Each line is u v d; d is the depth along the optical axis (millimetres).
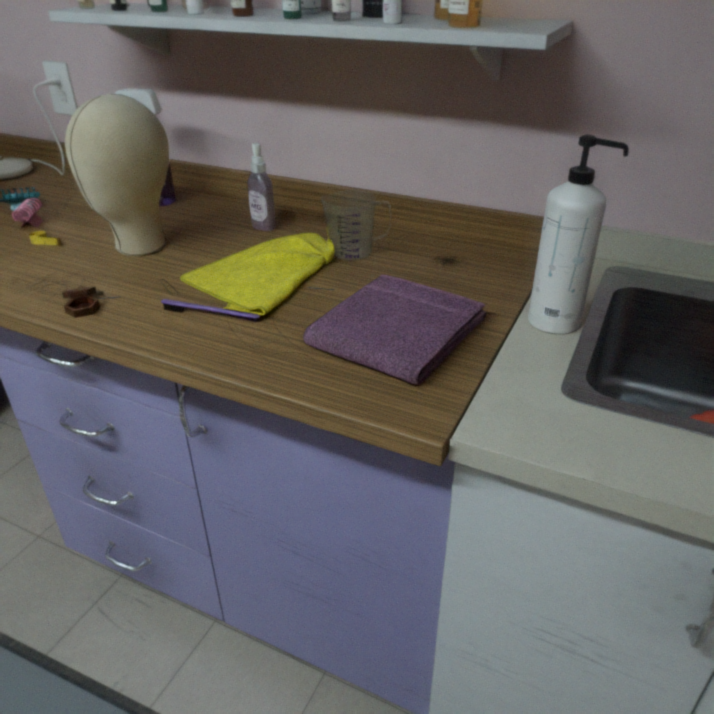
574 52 1087
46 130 1740
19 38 1618
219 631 1544
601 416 825
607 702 943
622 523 766
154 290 1129
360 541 1079
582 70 1095
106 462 1330
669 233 1165
